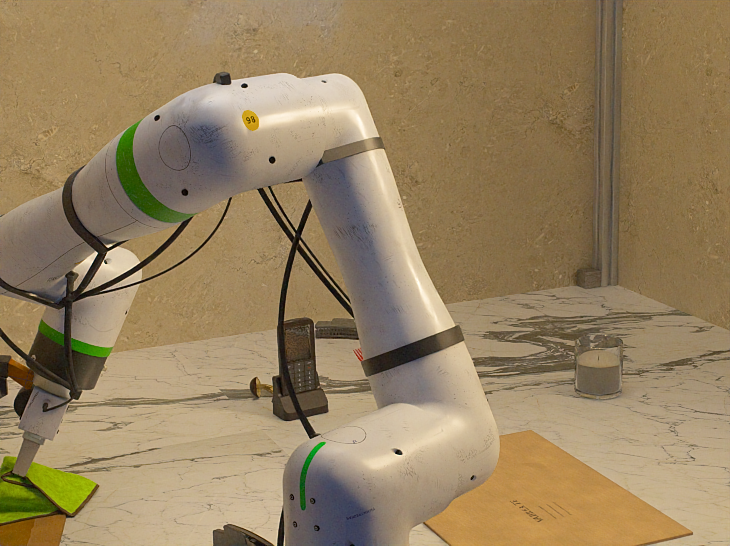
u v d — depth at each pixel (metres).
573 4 2.927
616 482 2.040
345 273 1.686
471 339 2.721
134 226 1.643
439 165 2.885
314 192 1.683
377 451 1.529
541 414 2.316
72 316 1.905
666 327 2.764
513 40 2.890
